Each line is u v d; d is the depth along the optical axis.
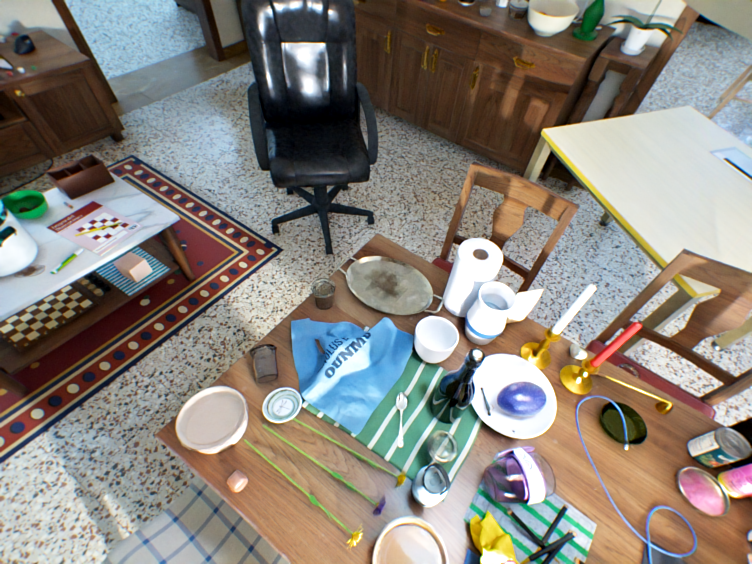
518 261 2.469
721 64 4.129
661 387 1.519
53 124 2.484
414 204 2.709
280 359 1.141
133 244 1.757
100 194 1.900
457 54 2.548
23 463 1.654
